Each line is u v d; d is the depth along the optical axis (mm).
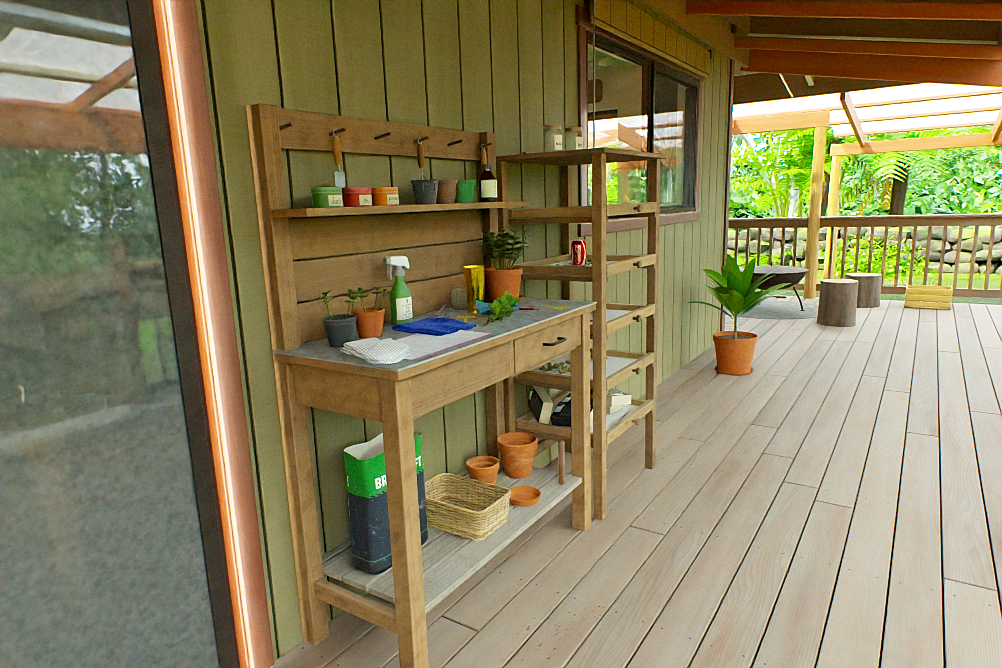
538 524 2518
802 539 2343
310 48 1747
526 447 2372
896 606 1951
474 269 2122
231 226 1594
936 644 1784
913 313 6479
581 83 3038
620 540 2379
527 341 1984
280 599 1817
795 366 4708
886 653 1755
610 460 3110
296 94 1721
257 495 1723
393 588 1753
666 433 3439
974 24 4620
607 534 2425
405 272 2105
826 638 1822
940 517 2509
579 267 2428
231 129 1572
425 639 1660
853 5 3589
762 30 5367
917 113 7452
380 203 1836
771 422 3547
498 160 2466
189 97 1462
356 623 1960
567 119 2986
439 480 2220
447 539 1999
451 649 1830
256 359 1685
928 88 6527
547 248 2929
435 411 2338
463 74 2312
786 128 7436
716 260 5314
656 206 2736
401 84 2051
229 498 1645
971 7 3316
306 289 1772
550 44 2802
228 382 1604
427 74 2151
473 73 2360
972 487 2701
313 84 1765
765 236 11702
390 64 2004
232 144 1577
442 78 2217
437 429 2356
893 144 8278
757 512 2552
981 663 1709
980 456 3008
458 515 1981
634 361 2723
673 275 4435
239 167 1598
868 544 2295
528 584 2128
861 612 1928
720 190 5238
